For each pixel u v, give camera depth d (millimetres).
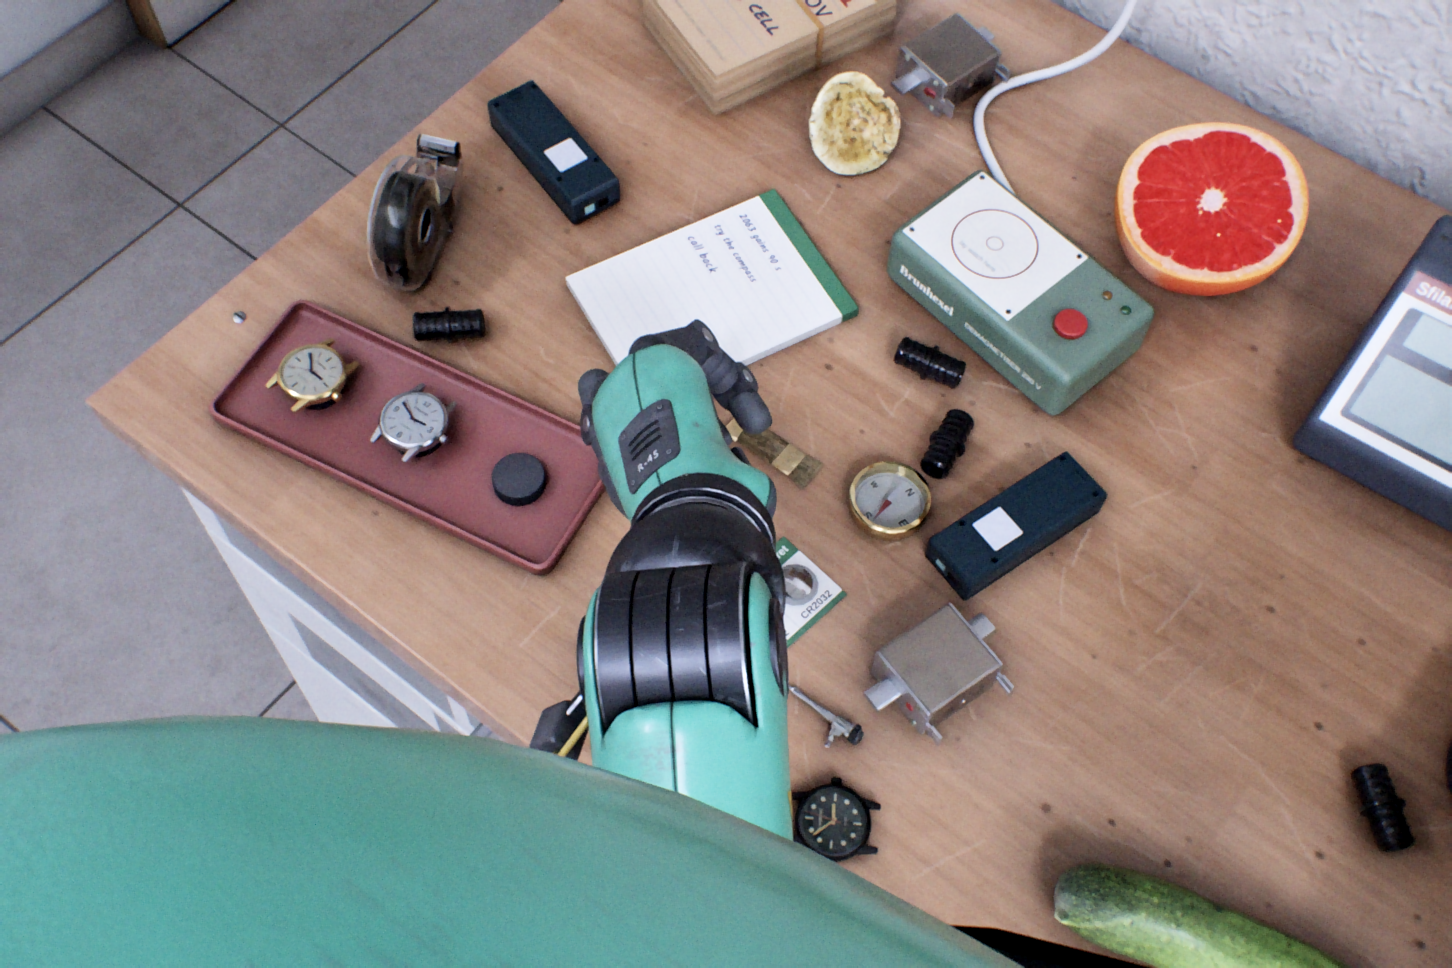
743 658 580
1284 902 791
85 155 2117
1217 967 741
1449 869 802
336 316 935
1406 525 897
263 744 65
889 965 62
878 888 71
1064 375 884
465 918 58
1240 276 920
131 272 2028
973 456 912
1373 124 1010
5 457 1892
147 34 2205
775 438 913
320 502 888
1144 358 949
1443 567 884
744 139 1026
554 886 60
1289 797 818
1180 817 811
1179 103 1048
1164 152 950
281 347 933
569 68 1052
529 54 1057
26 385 1942
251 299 954
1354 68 990
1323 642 860
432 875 60
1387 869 801
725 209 997
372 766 64
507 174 1007
